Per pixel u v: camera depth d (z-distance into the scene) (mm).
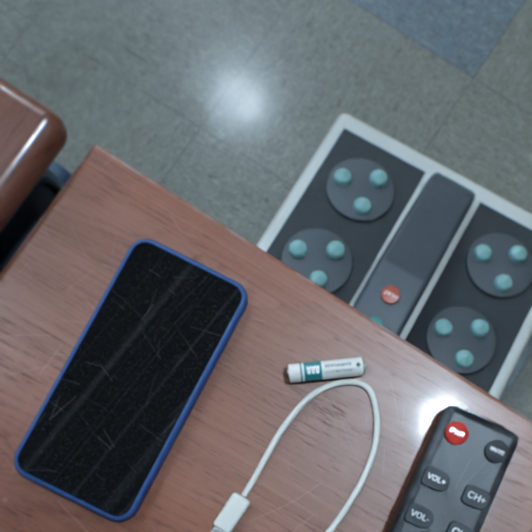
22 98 367
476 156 1034
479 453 367
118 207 390
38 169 375
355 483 382
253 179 1015
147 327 375
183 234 390
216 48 1030
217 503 378
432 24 1049
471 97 1042
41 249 386
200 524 376
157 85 1021
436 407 388
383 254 871
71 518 373
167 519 376
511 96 1045
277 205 1013
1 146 363
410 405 387
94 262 386
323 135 1026
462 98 1041
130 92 1019
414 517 360
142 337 374
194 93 1023
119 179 391
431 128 1035
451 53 1046
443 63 1044
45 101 1012
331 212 945
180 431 377
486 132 1038
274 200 1014
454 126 1036
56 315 383
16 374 379
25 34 1019
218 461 380
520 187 1033
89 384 371
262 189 1015
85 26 1024
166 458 379
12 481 374
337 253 916
